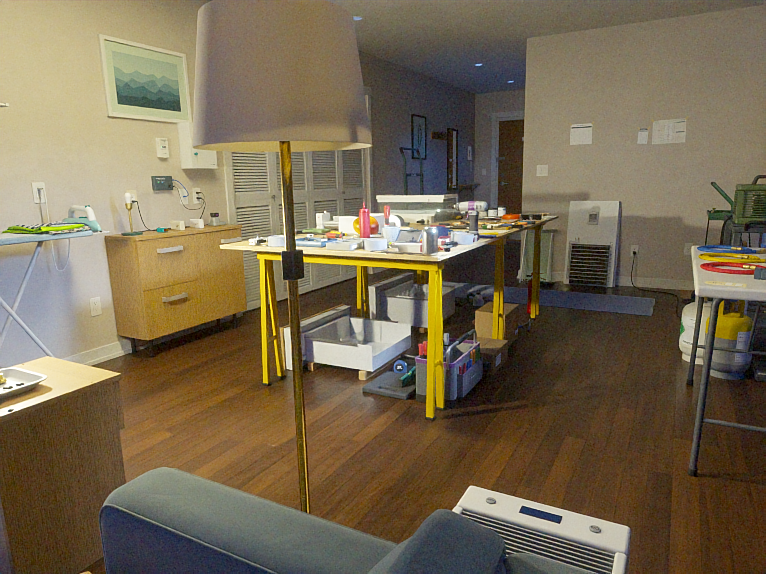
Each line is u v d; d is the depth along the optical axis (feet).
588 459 7.028
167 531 2.749
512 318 11.848
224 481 6.688
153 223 12.235
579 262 17.903
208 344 12.361
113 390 5.338
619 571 2.916
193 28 12.789
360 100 3.187
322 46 2.927
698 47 15.791
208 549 2.617
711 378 9.700
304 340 10.556
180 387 9.794
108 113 11.019
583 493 6.280
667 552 5.275
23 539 4.685
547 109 18.101
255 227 15.346
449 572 1.434
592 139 17.612
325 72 2.941
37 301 10.132
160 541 2.753
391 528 5.723
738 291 5.785
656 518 5.798
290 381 9.976
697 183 16.438
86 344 11.051
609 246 17.466
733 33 15.339
